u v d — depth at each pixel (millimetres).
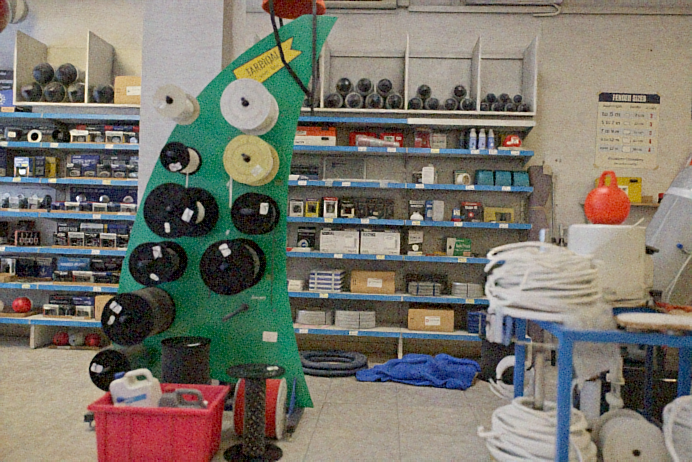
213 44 3366
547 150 5072
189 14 3373
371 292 4867
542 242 2462
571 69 5053
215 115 3309
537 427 2350
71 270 5034
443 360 4403
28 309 5021
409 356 4496
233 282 2970
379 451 2933
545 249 2457
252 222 3052
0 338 5257
